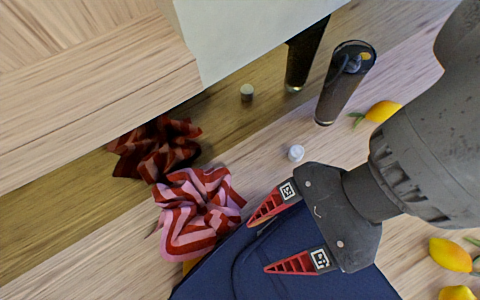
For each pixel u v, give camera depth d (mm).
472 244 521
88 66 245
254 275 400
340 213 275
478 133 184
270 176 586
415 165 206
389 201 243
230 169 597
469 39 200
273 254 403
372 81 656
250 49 301
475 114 185
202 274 427
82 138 248
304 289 379
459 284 501
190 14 228
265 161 599
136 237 557
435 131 200
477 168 186
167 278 526
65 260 551
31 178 255
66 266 547
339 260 277
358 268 270
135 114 258
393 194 234
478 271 507
